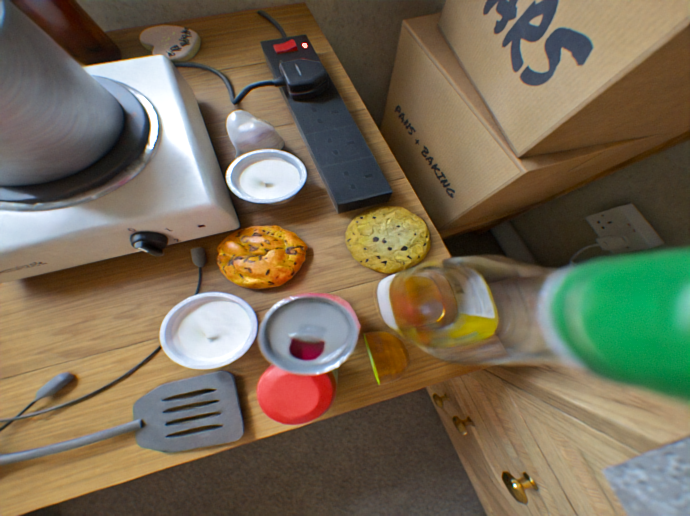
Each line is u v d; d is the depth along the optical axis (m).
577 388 0.186
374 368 0.205
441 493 0.819
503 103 0.299
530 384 0.214
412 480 0.826
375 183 0.262
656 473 0.111
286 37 0.350
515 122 0.292
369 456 0.842
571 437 0.190
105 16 0.367
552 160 0.308
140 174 0.220
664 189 0.527
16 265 0.218
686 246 0.531
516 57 0.265
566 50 0.220
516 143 0.300
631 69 0.185
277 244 0.246
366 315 0.253
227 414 0.216
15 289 0.251
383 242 0.260
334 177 0.263
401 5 0.458
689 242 0.524
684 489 0.101
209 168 0.239
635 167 0.556
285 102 0.325
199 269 0.254
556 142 0.283
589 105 0.221
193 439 0.213
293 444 0.846
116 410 0.224
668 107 0.255
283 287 0.258
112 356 0.236
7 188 0.201
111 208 0.210
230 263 0.244
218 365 0.202
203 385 0.223
